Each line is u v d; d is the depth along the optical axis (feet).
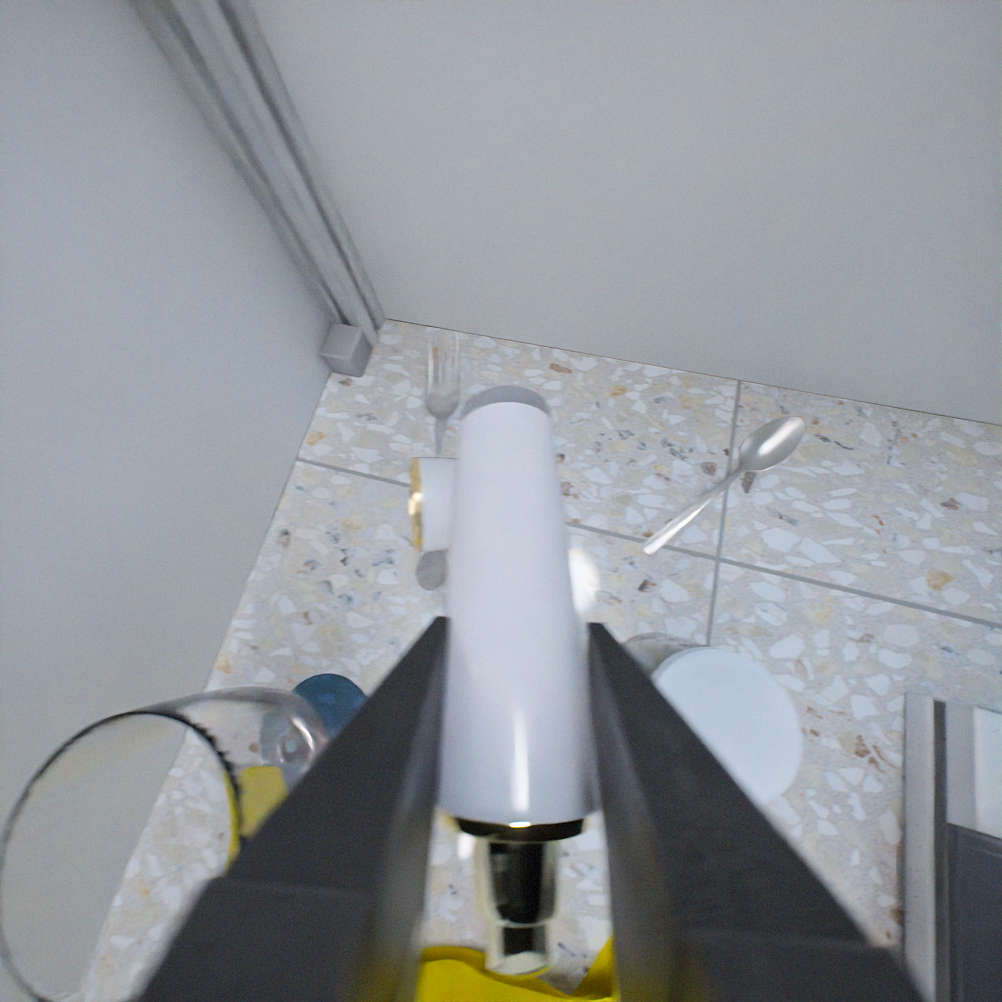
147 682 0.767
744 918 0.185
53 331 0.508
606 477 0.975
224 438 0.811
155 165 0.577
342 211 0.842
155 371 0.645
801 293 0.748
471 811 0.321
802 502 0.921
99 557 0.627
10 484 0.502
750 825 0.223
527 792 0.319
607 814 0.315
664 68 0.509
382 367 1.111
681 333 0.916
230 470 0.846
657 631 0.874
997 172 0.520
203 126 0.630
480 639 0.378
